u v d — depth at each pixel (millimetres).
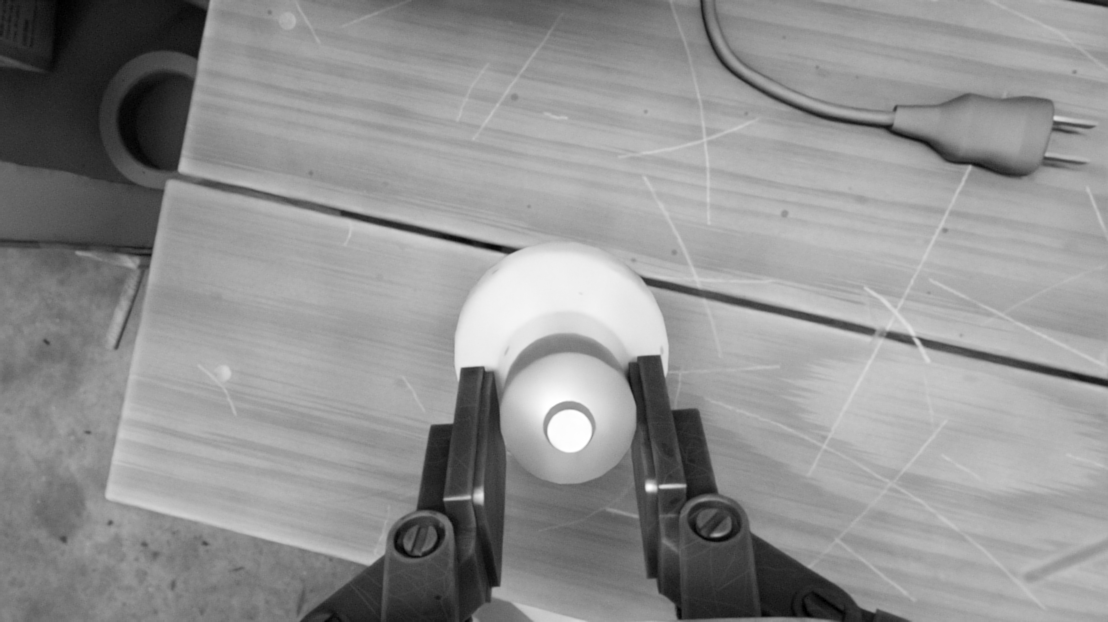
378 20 316
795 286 306
